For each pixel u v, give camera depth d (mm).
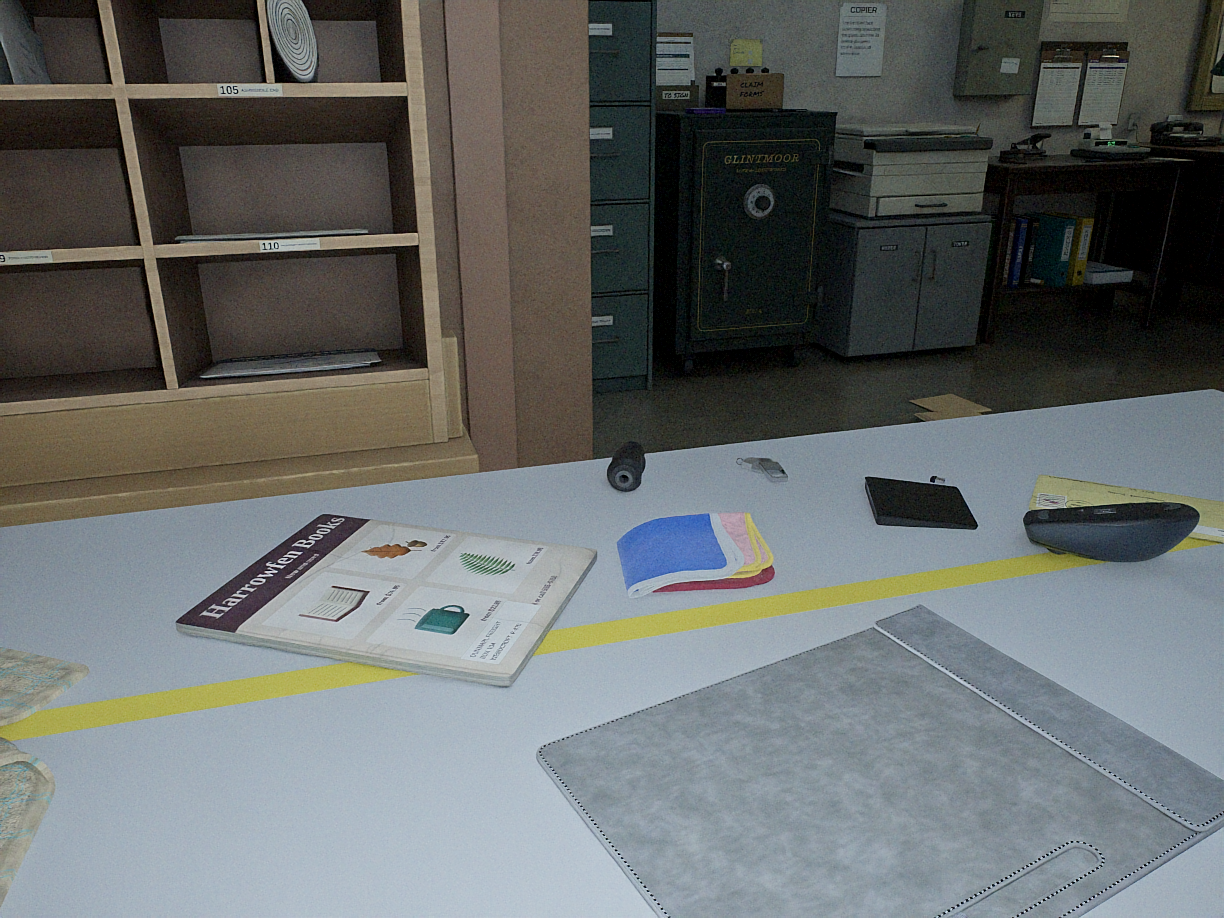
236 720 606
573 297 1616
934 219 3790
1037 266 4428
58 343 1393
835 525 867
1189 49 4515
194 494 1095
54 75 1278
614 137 3228
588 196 1564
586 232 1584
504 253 1544
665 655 673
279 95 1030
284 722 604
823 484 954
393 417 1190
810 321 3721
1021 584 765
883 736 581
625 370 3536
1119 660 664
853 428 3194
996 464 1001
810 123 3469
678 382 3685
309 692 634
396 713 612
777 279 3619
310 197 1420
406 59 1052
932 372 3795
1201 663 661
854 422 3249
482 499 924
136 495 1077
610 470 928
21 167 1304
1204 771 544
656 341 4091
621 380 3568
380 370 1186
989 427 1107
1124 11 4349
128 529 865
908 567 792
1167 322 4549
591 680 645
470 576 755
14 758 544
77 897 476
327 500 923
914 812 521
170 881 485
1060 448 1044
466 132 1463
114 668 661
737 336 3655
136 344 1423
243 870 491
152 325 1420
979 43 4112
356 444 1188
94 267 1286
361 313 1500
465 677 638
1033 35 4170
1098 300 4800
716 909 460
